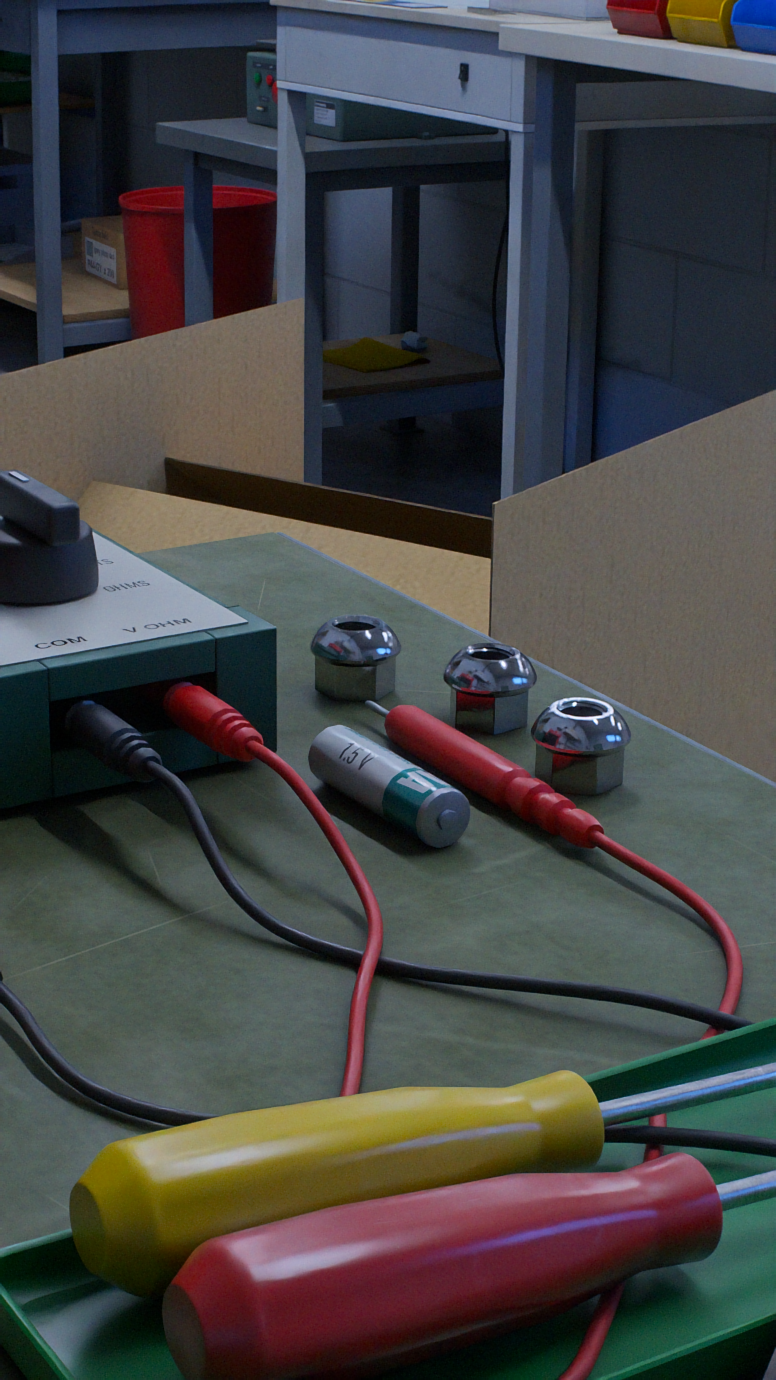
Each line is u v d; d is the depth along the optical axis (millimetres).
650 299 4006
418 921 510
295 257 3768
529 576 1399
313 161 3783
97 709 551
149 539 1697
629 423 4131
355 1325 334
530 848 547
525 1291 349
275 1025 466
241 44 4631
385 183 3908
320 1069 450
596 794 576
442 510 1694
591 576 1466
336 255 4870
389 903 518
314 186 3835
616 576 1495
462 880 530
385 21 3366
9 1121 429
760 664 1724
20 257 5190
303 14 3557
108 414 1752
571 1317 368
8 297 4867
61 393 1701
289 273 3773
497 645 621
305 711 627
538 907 518
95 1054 453
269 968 488
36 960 490
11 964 488
